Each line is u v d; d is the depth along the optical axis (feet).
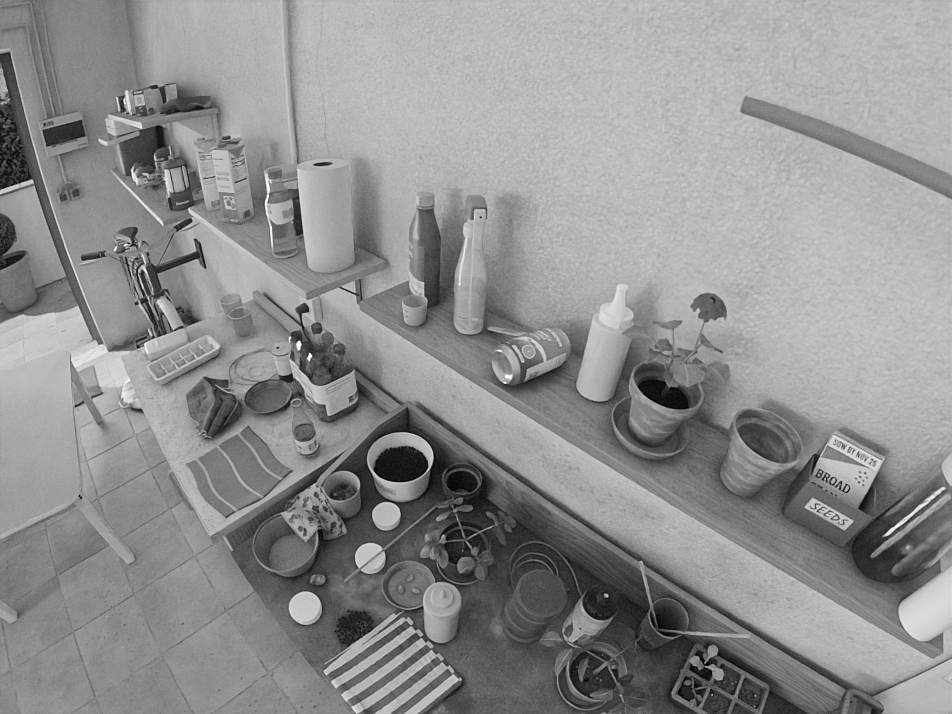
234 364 4.554
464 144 2.405
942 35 0.820
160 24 5.149
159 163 6.051
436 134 2.518
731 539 1.529
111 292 8.639
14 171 11.084
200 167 3.955
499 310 2.765
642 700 1.868
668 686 2.286
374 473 3.324
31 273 10.555
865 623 1.678
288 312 5.258
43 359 6.096
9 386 5.457
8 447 4.506
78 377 6.650
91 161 7.173
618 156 1.842
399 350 3.780
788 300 1.561
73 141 6.560
